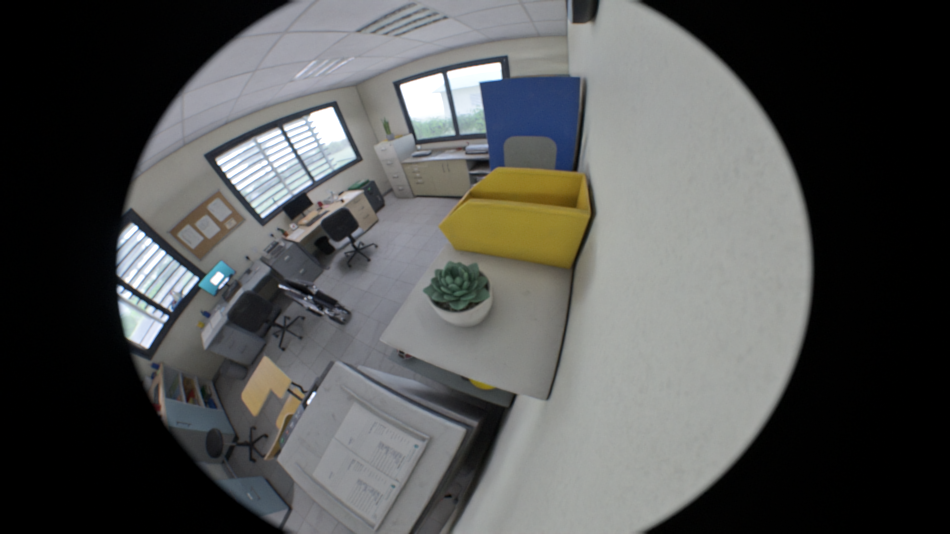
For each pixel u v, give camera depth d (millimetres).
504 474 199
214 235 1569
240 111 1156
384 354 1757
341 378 634
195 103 481
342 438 471
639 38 51
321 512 655
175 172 900
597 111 228
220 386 1506
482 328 271
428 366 832
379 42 1076
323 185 2928
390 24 790
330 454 424
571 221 241
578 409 106
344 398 578
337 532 532
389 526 252
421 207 3596
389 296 2248
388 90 2575
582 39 279
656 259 74
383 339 280
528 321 266
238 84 661
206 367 1463
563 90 341
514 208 258
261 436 1071
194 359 1317
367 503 307
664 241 69
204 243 1462
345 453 431
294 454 408
